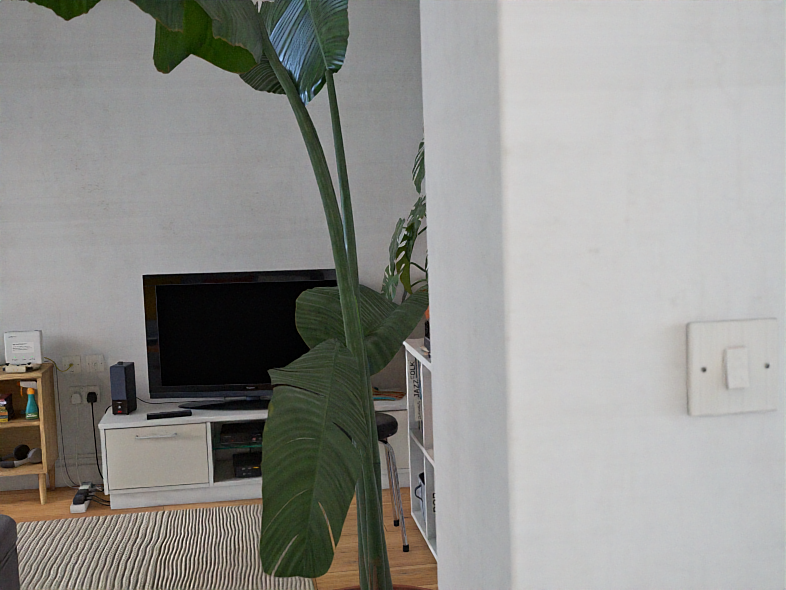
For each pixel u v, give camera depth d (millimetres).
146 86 4890
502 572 953
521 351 899
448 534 1212
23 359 4784
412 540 4037
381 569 2369
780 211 923
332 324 2556
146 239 4955
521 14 872
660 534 934
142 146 4913
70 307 4931
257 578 3676
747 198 917
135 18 4855
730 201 915
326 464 1821
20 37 4787
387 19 5029
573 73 883
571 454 915
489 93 914
